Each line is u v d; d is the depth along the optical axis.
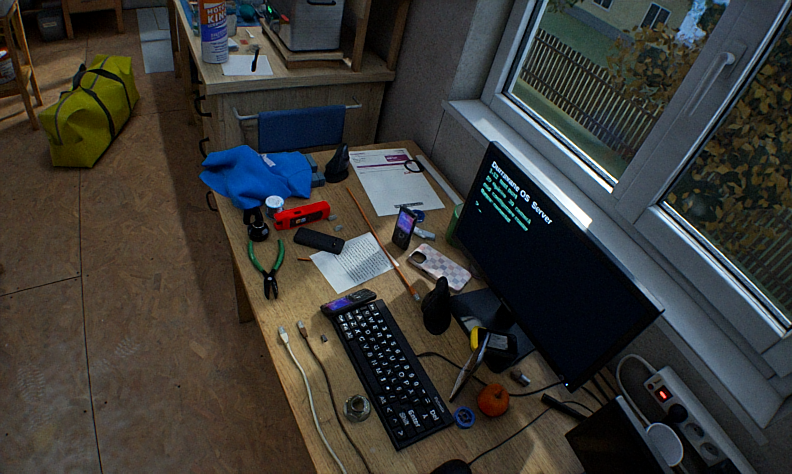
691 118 0.754
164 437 1.307
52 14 2.968
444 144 1.305
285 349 0.814
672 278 0.887
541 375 0.889
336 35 1.290
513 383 0.863
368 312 0.888
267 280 0.906
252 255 0.939
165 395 1.402
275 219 1.047
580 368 0.746
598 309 0.685
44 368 1.349
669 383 0.773
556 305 0.766
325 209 1.055
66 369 1.370
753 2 0.593
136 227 1.877
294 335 0.839
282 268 0.948
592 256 0.673
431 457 0.727
